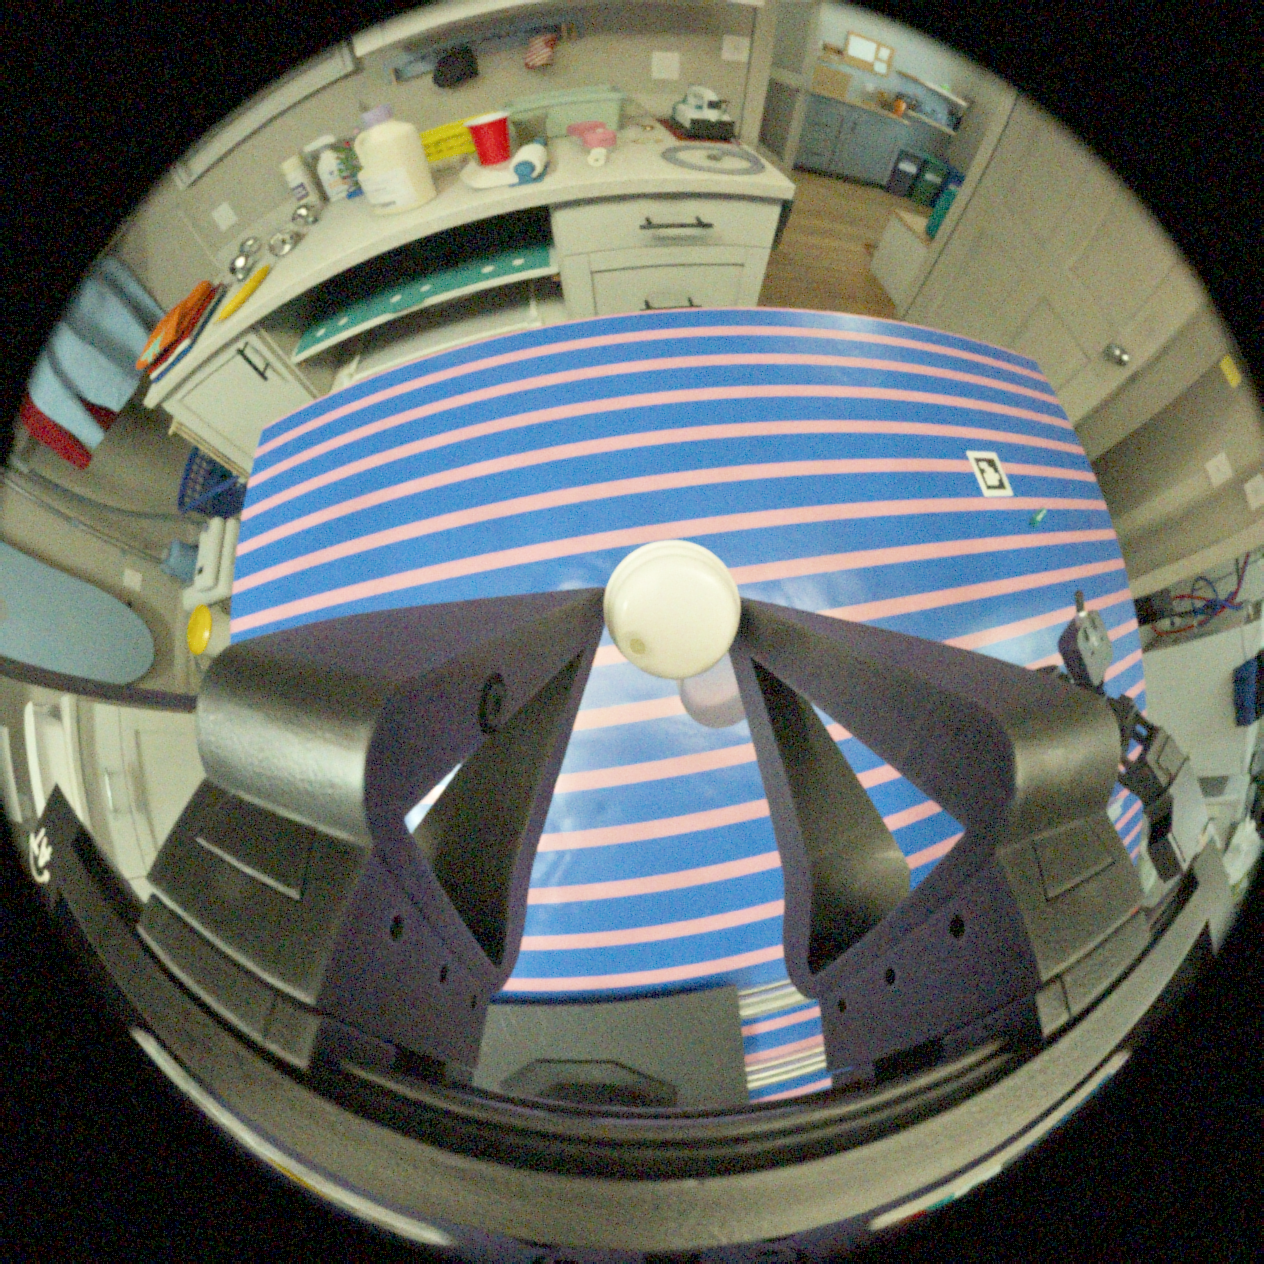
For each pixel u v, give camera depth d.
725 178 0.470
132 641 0.846
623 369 0.499
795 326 0.518
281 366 0.659
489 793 0.059
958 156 1.235
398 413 0.493
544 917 0.392
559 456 0.476
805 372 0.501
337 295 0.705
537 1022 0.334
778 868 0.400
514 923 0.052
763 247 0.664
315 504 0.472
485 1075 0.313
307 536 0.464
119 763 0.483
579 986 0.376
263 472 0.486
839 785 0.062
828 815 0.058
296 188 0.405
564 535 0.460
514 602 0.062
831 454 0.478
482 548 0.458
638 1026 0.335
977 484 0.477
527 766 0.063
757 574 0.452
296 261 0.467
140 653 0.890
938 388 0.505
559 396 0.492
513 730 0.068
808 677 0.058
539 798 0.061
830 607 0.446
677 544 0.082
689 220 0.591
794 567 0.454
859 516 0.465
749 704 0.082
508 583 0.451
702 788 0.416
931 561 0.456
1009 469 0.484
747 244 0.655
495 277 0.682
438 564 0.455
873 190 1.872
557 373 0.499
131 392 0.470
